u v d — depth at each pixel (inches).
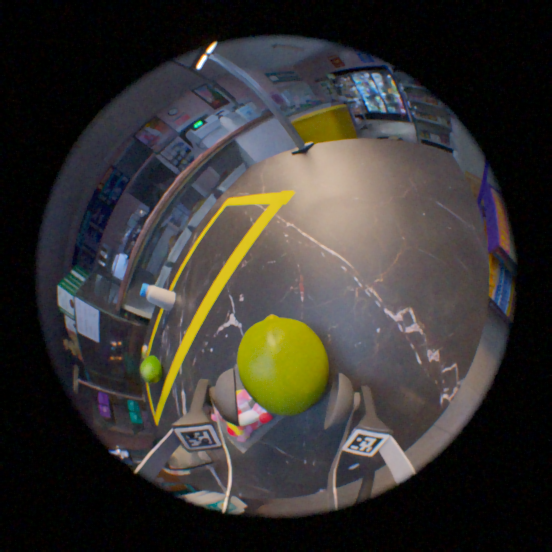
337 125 19.65
